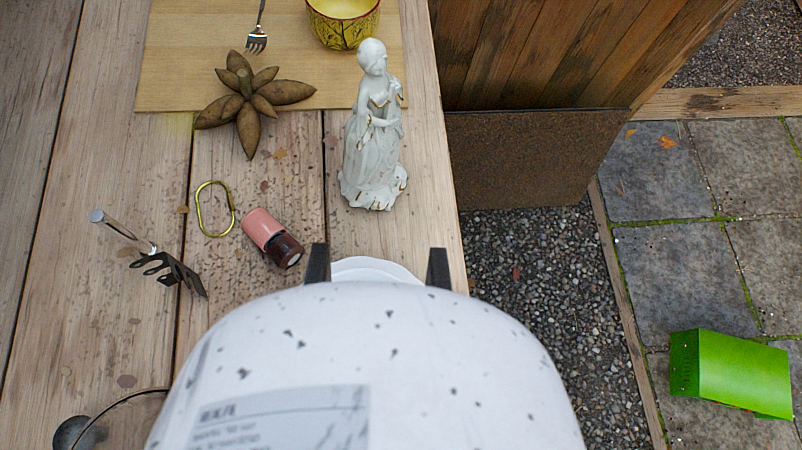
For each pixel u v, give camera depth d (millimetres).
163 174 443
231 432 55
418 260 431
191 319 396
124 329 389
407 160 470
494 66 1240
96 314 391
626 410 1226
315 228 435
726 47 1737
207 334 77
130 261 410
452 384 61
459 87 1315
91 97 468
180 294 406
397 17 532
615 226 1416
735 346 1186
